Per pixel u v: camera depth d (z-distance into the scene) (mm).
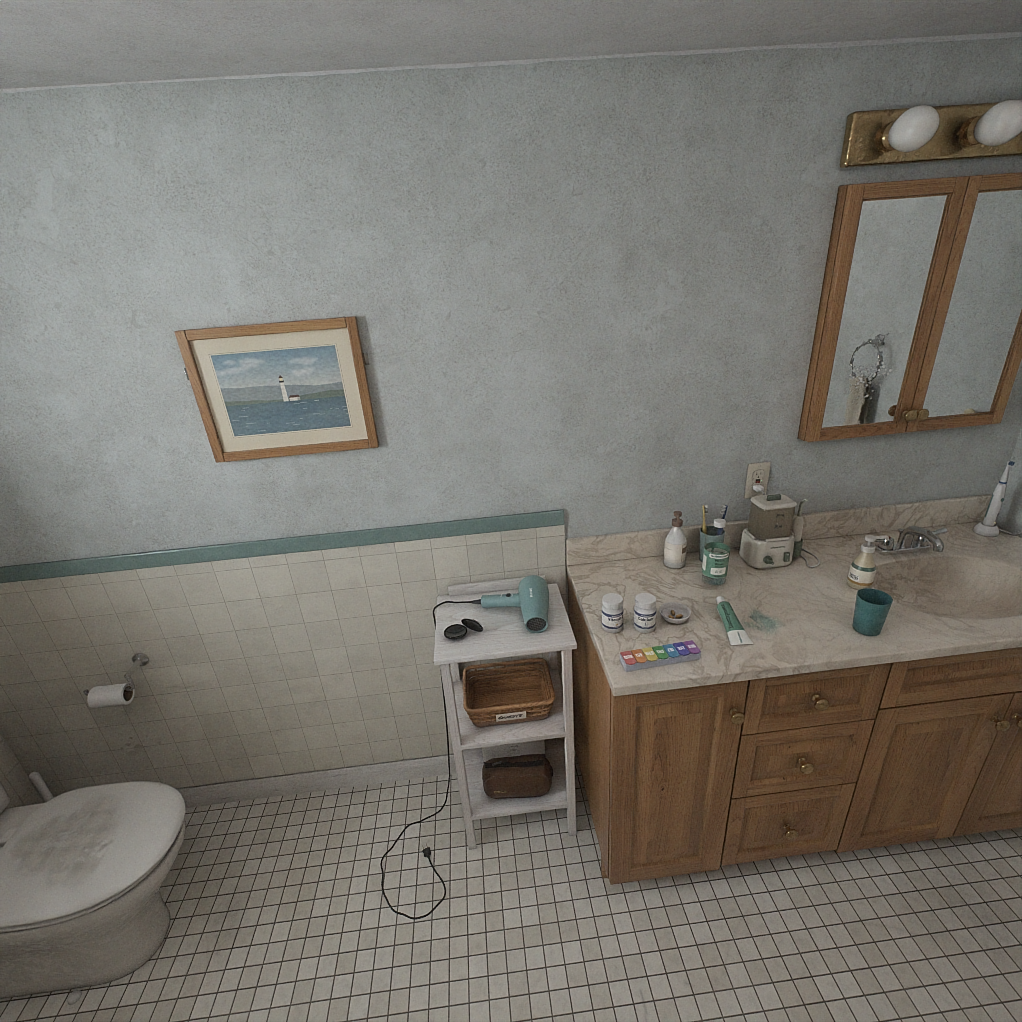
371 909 1603
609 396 1482
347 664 1769
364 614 1694
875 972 1378
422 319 1355
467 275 1323
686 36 1101
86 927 1289
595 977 1410
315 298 1313
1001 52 1231
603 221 1300
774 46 1187
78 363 1325
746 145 1261
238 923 1593
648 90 1199
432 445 1494
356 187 1225
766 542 1539
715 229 1331
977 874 1572
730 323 1429
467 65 1151
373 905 1612
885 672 1269
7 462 1408
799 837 1513
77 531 1504
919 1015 1296
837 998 1336
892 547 1594
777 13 1027
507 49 1097
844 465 1638
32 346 1300
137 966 1495
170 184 1191
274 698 1800
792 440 1588
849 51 1203
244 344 1333
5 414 1359
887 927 1466
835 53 1203
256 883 1696
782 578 1526
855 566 1436
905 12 1067
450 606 1622
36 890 1273
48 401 1355
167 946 1550
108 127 1140
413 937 1527
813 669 1214
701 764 1350
